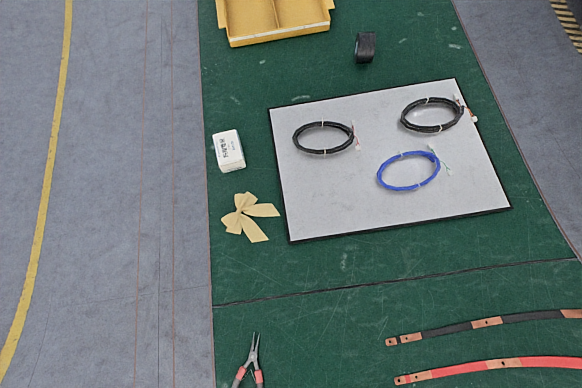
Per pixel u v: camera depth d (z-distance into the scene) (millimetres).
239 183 880
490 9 2086
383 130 901
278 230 824
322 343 724
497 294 739
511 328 713
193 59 2091
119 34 2213
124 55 2140
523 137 1749
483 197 814
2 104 2039
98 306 1559
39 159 1884
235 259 804
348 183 849
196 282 1572
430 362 698
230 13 1110
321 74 997
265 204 850
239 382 698
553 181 1650
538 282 744
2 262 1670
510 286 744
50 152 1897
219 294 776
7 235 1722
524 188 826
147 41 2173
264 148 915
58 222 1732
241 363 719
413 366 697
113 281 1599
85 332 1520
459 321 723
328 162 875
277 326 742
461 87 949
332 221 814
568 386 681
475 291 744
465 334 713
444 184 832
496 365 687
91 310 1554
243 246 814
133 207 1737
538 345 702
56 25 2268
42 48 2197
